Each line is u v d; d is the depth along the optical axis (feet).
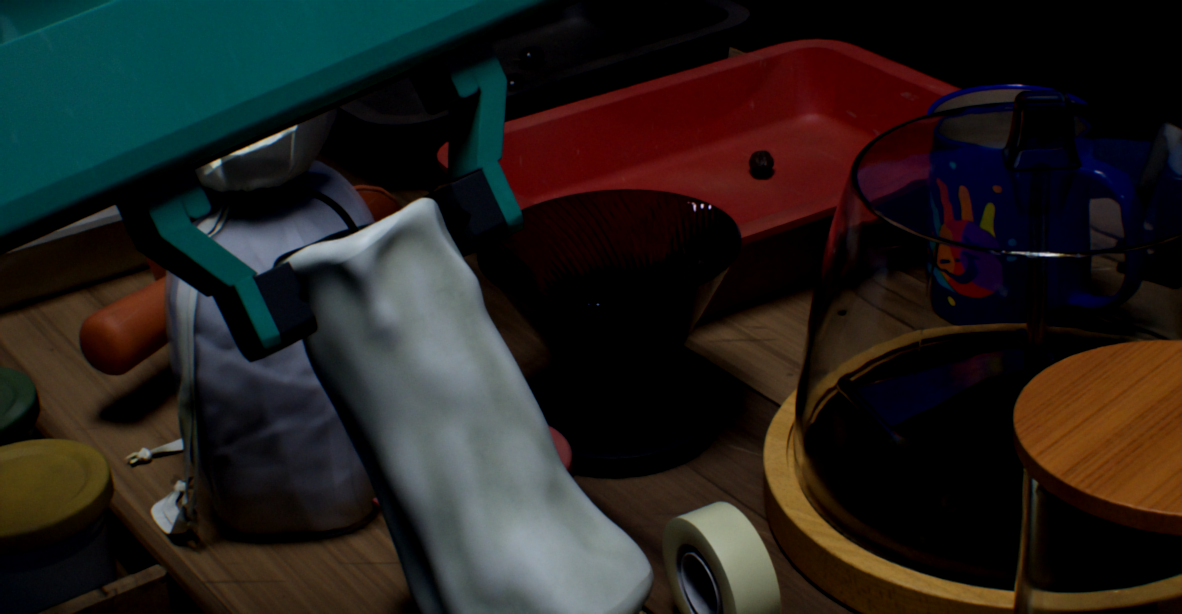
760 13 13.241
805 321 3.214
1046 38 12.448
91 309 3.428
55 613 2.406
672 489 2.785
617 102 3.709
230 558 2.702
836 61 3.878
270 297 1.459
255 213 2.554
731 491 2.770
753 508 2.728
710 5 4.177
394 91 4.259
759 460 2.839
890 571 2.440
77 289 3.504
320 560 2.684
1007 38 12.493
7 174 1.350
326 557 2.689
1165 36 12.337
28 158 1.358
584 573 1.498
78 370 3.227
